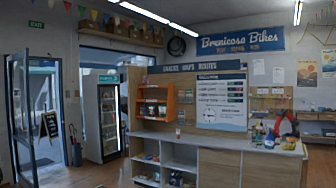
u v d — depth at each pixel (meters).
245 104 2.493
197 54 6.214
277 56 4.989
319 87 4.471
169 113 2.959
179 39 6.538
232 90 2.570
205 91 2.778
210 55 5.991
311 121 4.602
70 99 3.954
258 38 5.211
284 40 4.850
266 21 5.073
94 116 3.980
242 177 2.218
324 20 4.308
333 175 2.969
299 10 3.453
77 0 4.001
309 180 2.897
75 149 3.807
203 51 6.103
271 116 5.136
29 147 2.417
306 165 2.124
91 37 4.373
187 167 2.730
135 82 3.233
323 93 4.427
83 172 3.594
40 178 3.226
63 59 3.802
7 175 2.874
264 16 5.089
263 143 2.315
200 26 6.120
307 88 4.628
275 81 5.054
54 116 5.657
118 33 4.649
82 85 4.154
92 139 4.066
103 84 3.979
